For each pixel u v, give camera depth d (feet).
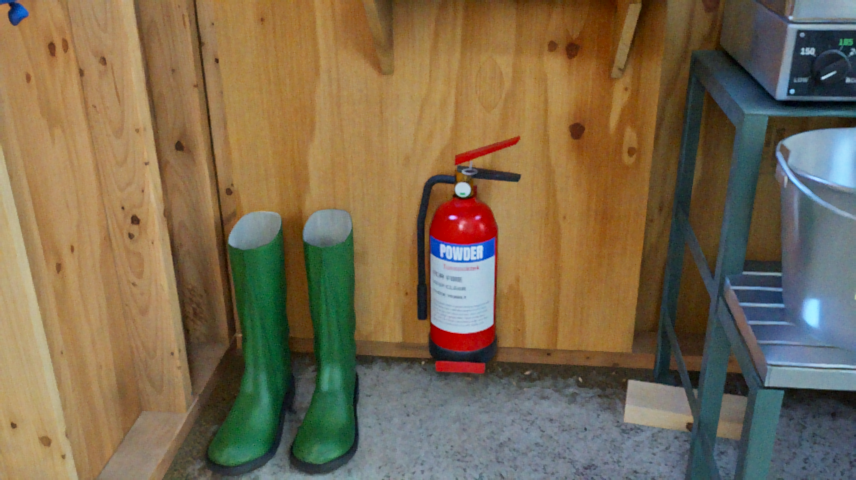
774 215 5.438
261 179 5.318
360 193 5.287
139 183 4.467
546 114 4.955
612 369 5.664
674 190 5.437
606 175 5.073
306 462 4.711
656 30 4.694
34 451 3.665
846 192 2.990
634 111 4.894
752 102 3.729
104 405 4.632
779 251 5.537
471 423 5.159
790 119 5.174
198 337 5.787
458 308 4.994
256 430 4.850
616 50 4.515
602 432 5.066
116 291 4.726
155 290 4.734
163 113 5.131
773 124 5.197
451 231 4.822
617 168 5.047
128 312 4.814
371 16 4.298
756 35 3.924
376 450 4.936
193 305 5.683
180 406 5.056
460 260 4.860
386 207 5.309
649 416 5.085
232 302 5.989
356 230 5.397
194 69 4.999
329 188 5.295
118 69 4.216
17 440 3.649
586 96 4.887
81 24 4.140
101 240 4.533
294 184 5.309
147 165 4.421
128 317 4.828
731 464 4.793
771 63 3.679
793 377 3.238
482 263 4.898
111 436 4.727
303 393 5.458
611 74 4.728
